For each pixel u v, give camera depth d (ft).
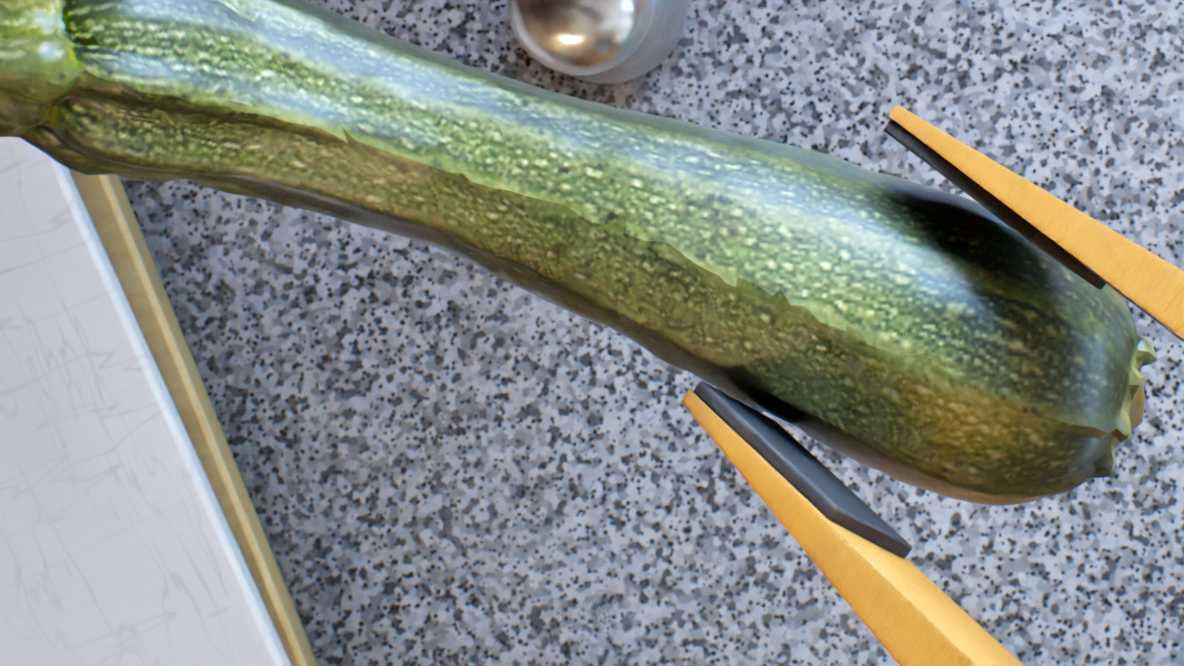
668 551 2.309
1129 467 2.309
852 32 2.309
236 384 2.309
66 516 2.234
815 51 2.309
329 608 2.309
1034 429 1.295
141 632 2.234
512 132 1.332
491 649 2.309
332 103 1.332
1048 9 2.309
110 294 2.234
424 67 1.348
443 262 2.309
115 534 2.234
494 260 1.348
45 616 2.234
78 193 2.256
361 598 2.309
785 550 2.309
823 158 1.353
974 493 1.321
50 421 2.234
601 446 2.309
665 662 2.309
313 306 2.309
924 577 1.281
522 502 2.309
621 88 2.309
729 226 1.312
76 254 2.234
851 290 1.300
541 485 2.309
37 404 2.234
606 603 2.309
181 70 1.308
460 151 1.330
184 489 2.234
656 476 2.309
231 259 2.309
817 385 1.309
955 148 1.289
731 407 1.309
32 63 1.286
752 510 2.309
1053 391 1.294
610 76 2.263
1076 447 1.307
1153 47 2.309
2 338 2.234
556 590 2.309
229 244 2.309
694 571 2.309
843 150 2.309
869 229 1.311
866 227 1.311
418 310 2.309
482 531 2.309
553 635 2.309
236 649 2.234
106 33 1.301
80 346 2.234
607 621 2.309
